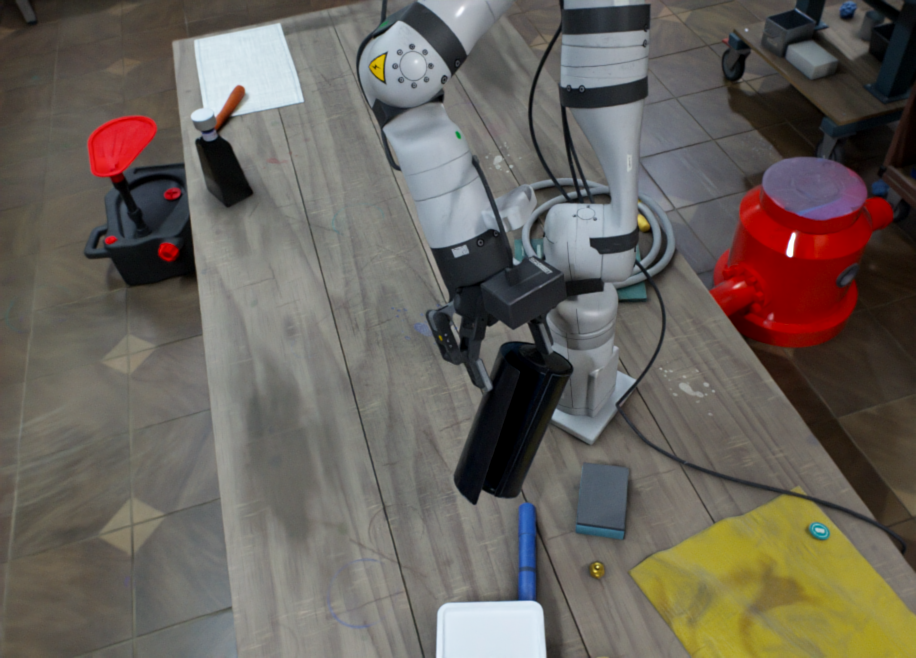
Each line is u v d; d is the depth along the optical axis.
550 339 0.872
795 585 0.961
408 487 1.092
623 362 1.209
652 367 1.199
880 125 2.796
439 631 0.883
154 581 1.850
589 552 1.010
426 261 1.388
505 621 0.893
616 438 1.120
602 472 1.053
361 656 0.945
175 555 1.890
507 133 1.624
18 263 2.639
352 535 1.050
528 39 3.364
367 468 1.117
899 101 2.519
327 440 1.153
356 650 0.950
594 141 0.874
